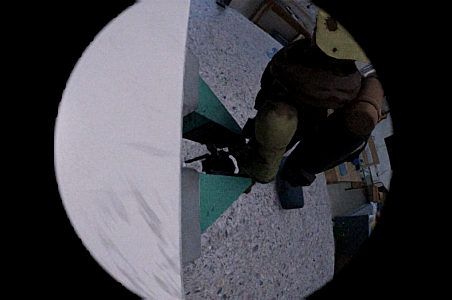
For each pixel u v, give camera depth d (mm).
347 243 1948
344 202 2730
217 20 696
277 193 537
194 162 401
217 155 70
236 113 549
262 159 52
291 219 537
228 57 634
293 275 463
